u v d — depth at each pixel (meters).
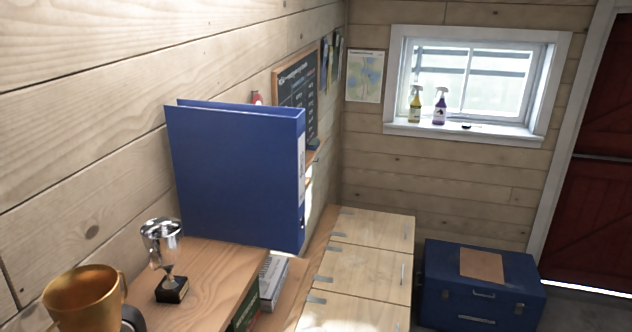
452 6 2.407
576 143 2.695
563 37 2.316
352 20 2.579
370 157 2.943
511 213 2.856
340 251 2.227
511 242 2.949
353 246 2.273
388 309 1.854
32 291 0.575
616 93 2.532
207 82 0.982
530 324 2.551
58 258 0.612
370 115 2.810
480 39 2.443
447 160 2.810
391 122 2.777
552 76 2.415
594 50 2.303
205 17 0.940
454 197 2.912
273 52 1.394
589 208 2.874
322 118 2.267
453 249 2.860
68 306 0.533
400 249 2.257
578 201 2.873
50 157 0.577
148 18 0.747
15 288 0.549
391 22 2.527
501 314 2.574
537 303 2.476
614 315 2.909
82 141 0.631
